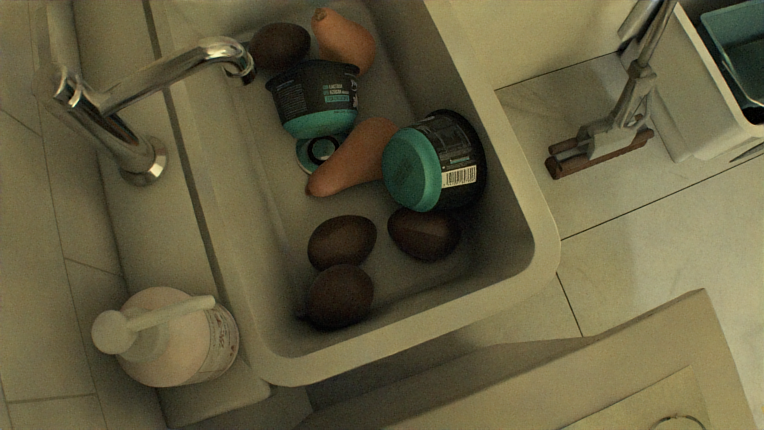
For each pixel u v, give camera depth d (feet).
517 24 3.578
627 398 1.310
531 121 4.500
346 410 2.967
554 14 3.609
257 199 1.909
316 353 1.452
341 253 1.767
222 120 1.875
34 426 0.836
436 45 1.733
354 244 1.783
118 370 1.249
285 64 2.004
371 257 1.946
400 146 1.664
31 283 1.003
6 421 0.766
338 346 1.456
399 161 1.688
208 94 1.836
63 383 0.987
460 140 1.643
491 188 1.678
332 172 1.898
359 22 2.182
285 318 1.705
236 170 1.818
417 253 1.819
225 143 1.816
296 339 1.634
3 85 1.115
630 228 4.266
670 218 4.282
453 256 1.943
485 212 1.762
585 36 4.136
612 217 4.291
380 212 1.985
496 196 1.662
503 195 1.620
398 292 1.911
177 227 1.541
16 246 0.991
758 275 4.148
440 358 4.042
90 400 1.064
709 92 3.458
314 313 1.712
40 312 1.000
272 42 1.945
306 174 2.024
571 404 1.315
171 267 1.513
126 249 1.527
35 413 0.855
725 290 4.124
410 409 1.999
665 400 1.307
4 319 0.869
